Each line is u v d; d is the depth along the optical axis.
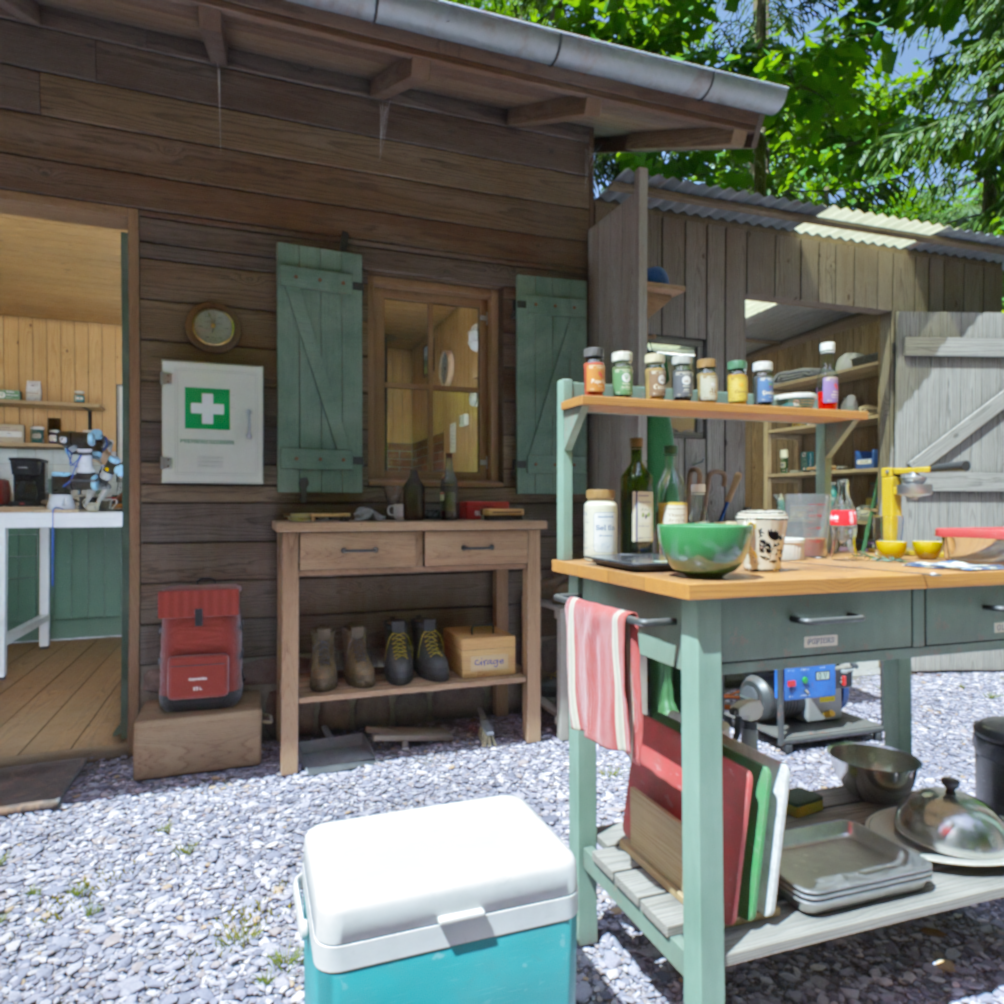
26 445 4.975
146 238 2.620
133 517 2.604
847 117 12.960
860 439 5.006
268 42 2.433
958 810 1.404
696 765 1.081
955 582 1.237
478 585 3.065
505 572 3.038
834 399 1.656
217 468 2.550
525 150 3.145
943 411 3.881
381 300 3.043
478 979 1.047
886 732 1.808
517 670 2.802
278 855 1.853
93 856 1.865
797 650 1.156
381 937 0.996
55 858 1.848
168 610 2.405
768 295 3.608
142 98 2.620
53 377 5.240
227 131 2.719
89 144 2.561
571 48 2.205
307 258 2.727
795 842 1.405
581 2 12.077
